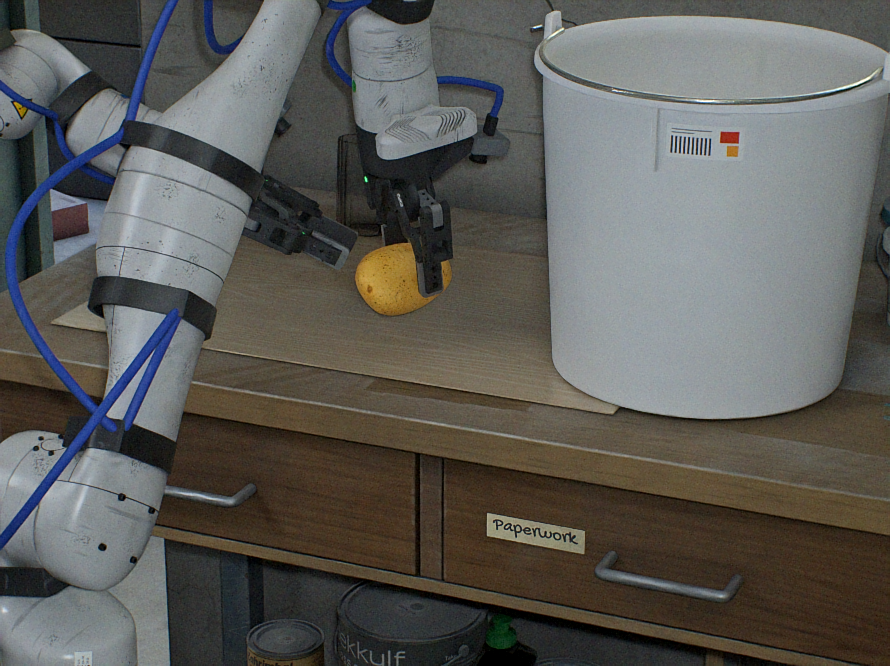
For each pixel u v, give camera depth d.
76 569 1.410
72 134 1.950
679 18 2.007
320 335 2.038
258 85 1.463
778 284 1.806
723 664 2.276
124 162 1.469
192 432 1.990
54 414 2.047
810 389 1.873
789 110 1.734
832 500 1.722
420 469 1.908
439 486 1.905
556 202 1.871
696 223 1.777
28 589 1.435
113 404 1.418
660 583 1.798
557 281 1.902
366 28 1.834
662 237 1.790
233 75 1.458
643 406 1.859
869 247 2.275
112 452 1.413
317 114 2.489
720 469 1.757
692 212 1.774
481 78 2.392
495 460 1.835
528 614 2.589
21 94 1.931
